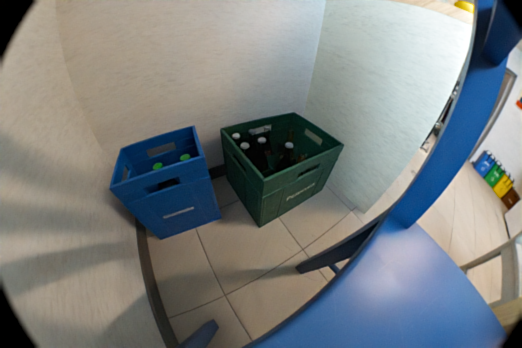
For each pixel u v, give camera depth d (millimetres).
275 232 606
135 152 425
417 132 379
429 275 102
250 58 484
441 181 101
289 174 461
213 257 507
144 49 281
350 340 73
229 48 422
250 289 443
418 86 319
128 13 182
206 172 428
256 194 492
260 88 595
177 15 266
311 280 476
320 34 527
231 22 359
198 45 364
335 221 659
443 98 263
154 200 387
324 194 766
